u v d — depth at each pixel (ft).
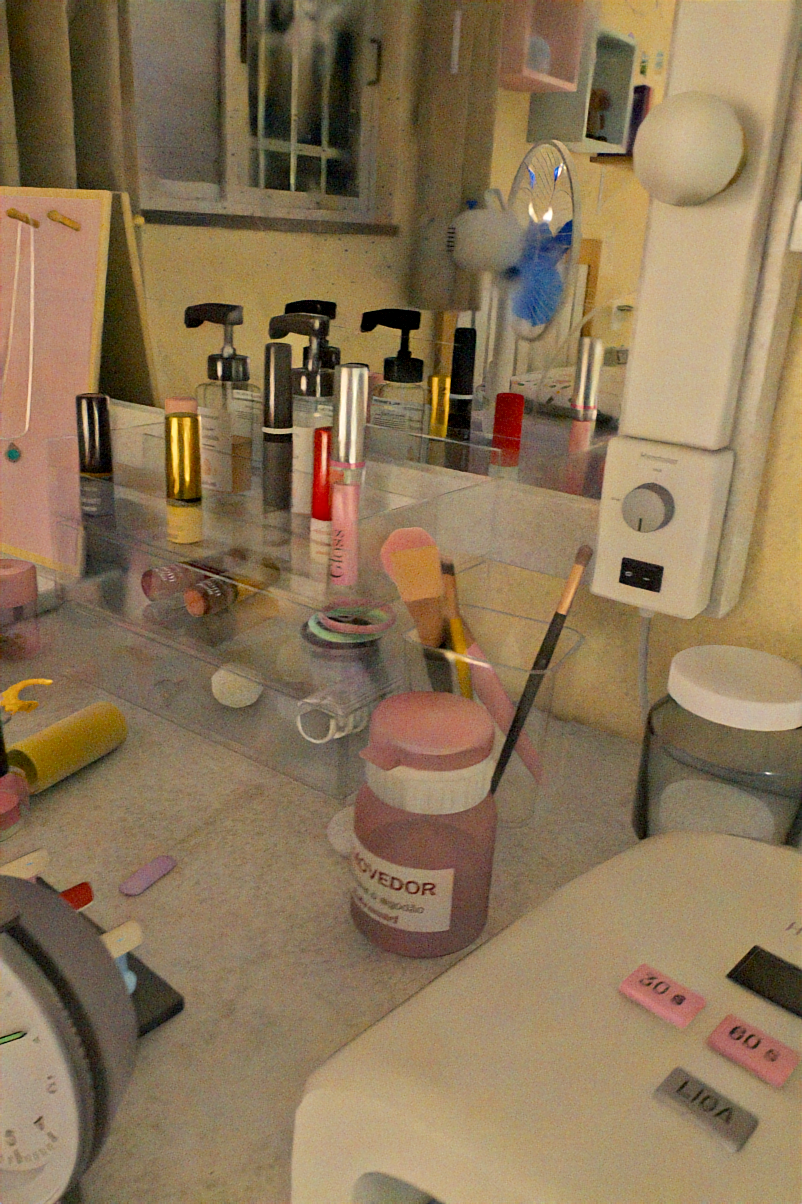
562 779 1.798
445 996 0.929
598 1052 0.821
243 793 1.696
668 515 1.567
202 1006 1.232
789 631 1.731
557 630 1.657
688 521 1.575
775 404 1.635
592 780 1.801
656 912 1.014
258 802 1.673
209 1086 1.119
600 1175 0.708
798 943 0.958
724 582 1.662
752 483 1.639
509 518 1.875
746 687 1.468
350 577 1.609
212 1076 1.132
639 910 1.021
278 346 1.710
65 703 1.971
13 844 1.525
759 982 0.901
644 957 0.941
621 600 1.683
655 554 1.623
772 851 1.137
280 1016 1.223
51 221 2.379
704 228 1.471
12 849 1.513
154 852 1.525
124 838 1.555
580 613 1.966
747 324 1.512
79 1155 0.867
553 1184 0.704
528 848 1.589
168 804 1.652
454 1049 0.839
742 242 1.445
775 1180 0.714
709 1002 0.877
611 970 0.925
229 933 1.361
